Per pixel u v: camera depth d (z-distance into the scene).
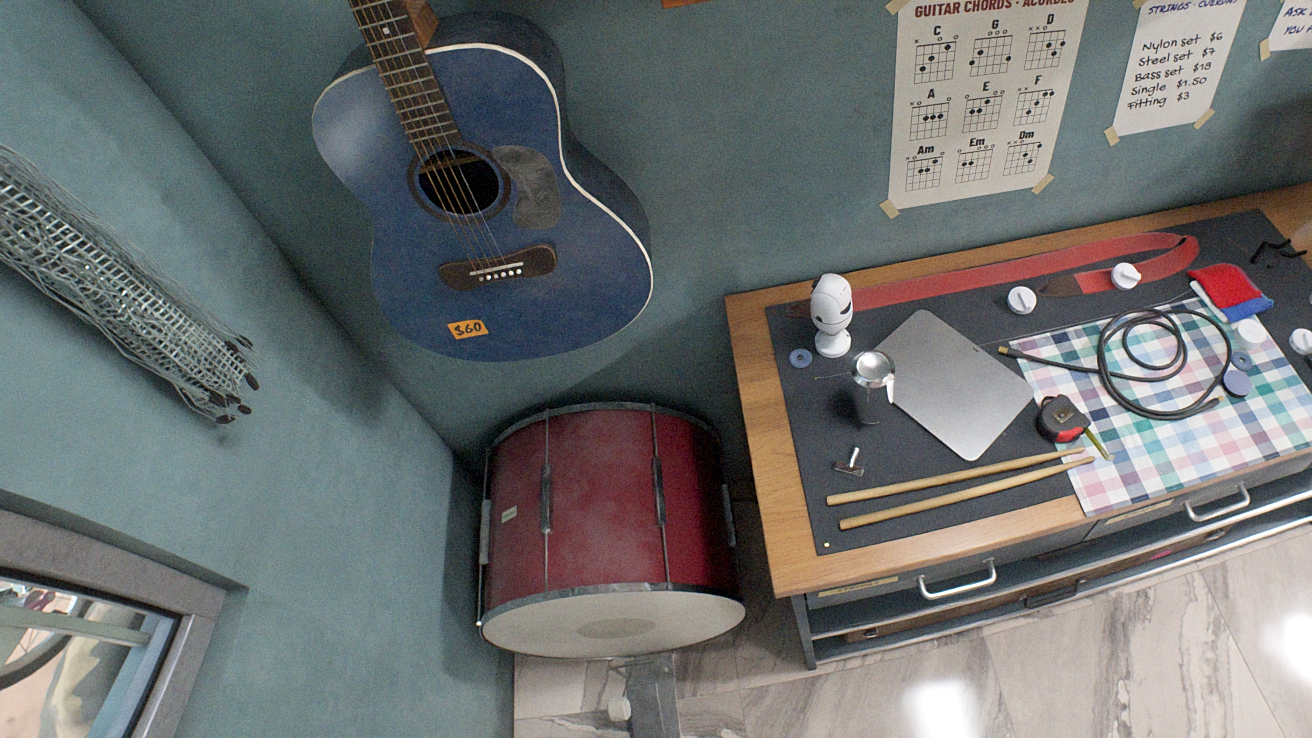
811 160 1.084
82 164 0.671
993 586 1.267
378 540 1.132
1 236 0.536
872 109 1.030
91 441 0.629
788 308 1.230
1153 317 1.135
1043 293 1.198
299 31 0.774
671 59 0.914
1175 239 1.249
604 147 0.999
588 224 0.845
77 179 0.663
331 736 0.874
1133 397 1.041
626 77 0.921
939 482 0.976
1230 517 1.288
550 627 1.285
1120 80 1.060
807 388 1.119
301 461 0.970
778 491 1.008
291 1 0.745
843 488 0.997
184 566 0.725
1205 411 1.007
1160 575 1.556
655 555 1.229
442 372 1.315
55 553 0.604
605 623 1.308
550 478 1.293
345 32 0.790
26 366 0.582
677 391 1.491
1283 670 1.367
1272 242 1.225
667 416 1.464
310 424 1.015
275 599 0.838
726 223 1.152
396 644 1.098
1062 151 1.158
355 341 1.206
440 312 0.901
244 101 0.823
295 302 1.038
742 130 1.020
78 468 0.611
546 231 0.841
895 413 1.073
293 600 0.873
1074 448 0.987
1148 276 1.201
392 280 0.849
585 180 0.834
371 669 1.007
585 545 1.209
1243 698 1.342
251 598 0.796
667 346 1.368
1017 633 1.515
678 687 1.507
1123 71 1.047
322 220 0.994
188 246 0.812
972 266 1.264
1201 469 0.944
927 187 1.167
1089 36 0.988
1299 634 1.412
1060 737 1.346
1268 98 1.140
